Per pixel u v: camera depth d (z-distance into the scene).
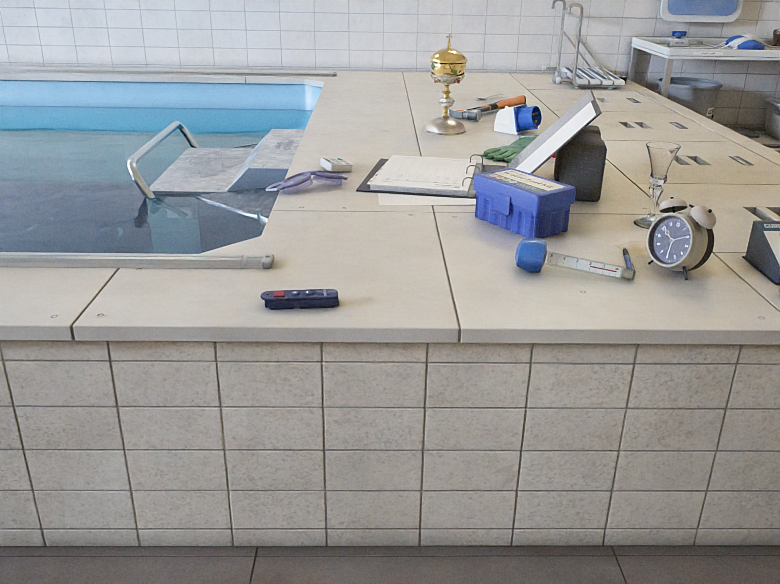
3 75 3.169
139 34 3.359
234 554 1.225
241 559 1.215
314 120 2.384
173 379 1.104
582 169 1.596
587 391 1.127
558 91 3.004
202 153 2.480
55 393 1.110
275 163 2.111
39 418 1.128
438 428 1.150
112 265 1.243
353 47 3.400
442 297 1.156
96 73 3.225
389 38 3.387
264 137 2.509
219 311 1.098
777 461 1.189
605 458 1.179
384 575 1.189
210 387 1.111
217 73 3.254
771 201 1.660
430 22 3.362
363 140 2.136
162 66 3.418
